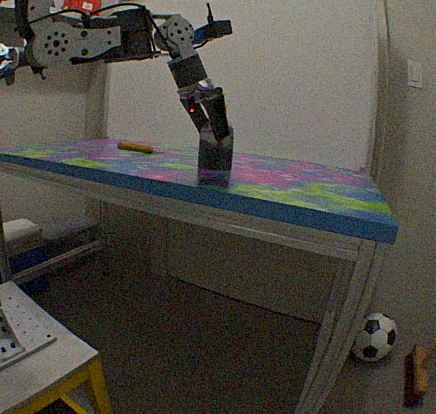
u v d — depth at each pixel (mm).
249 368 1030
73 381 415
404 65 911
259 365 1048
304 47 967
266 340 1204
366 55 868
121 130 1422
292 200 444
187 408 818
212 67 1147
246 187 510
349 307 412
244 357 1093
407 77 918
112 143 1191
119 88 1382
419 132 944
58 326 514
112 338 1125
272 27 1001
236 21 1057
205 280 1580
